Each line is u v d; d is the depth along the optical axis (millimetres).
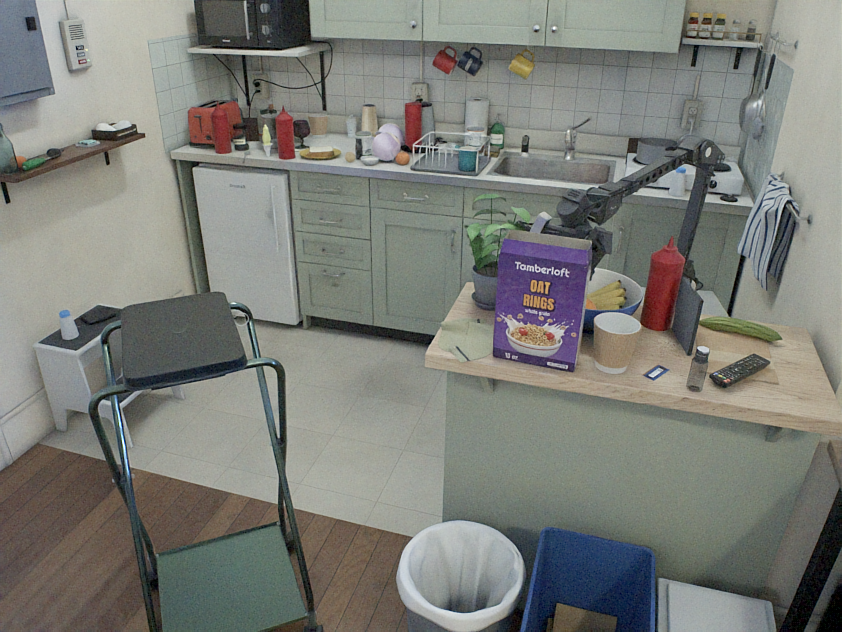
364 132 3108
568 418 1638
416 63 3295
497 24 2814
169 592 1913
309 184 3109
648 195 2643
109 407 2569
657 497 1665
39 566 2110
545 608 1735
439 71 3280
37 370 2638
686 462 1595
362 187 3026
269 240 3276
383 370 3169
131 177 3002
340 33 3021
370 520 2315
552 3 2707
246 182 3167
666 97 3026
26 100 2298
